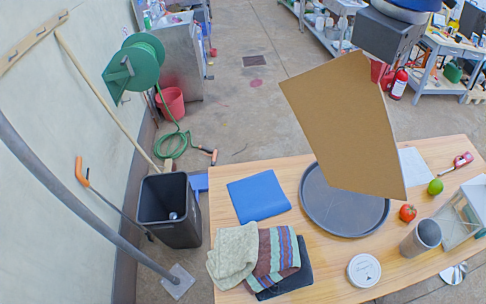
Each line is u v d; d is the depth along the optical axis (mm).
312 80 409
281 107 2376
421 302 1136
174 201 1530
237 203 720
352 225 648
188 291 1334
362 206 683
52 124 834
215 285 573
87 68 1124
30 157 412
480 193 434
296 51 3179
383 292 519
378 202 686
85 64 1101
